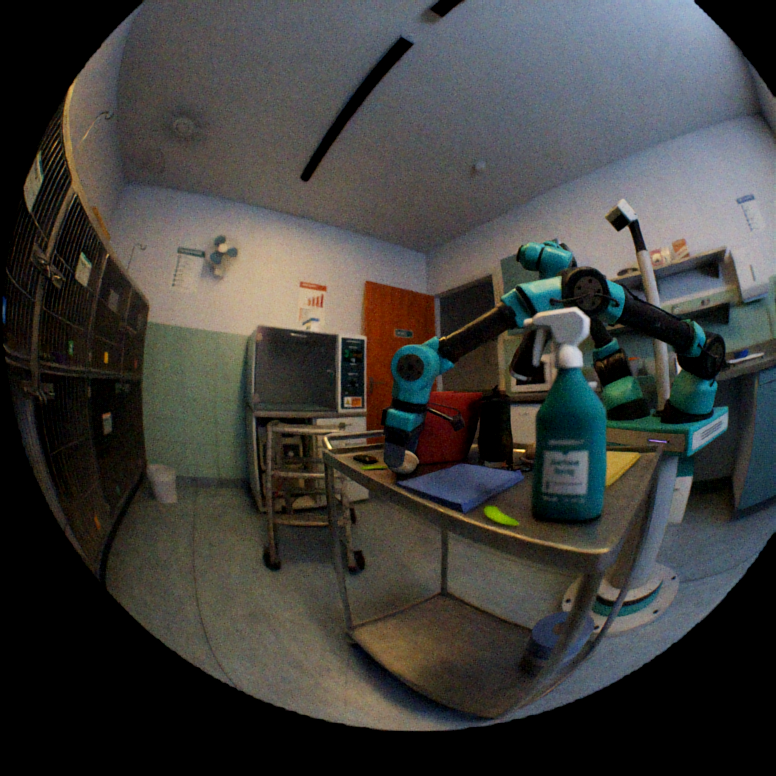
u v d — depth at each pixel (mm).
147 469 1203
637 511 222
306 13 816
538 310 547
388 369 2990
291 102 1440
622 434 709
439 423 626
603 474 267
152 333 1745
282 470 1255
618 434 728
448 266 3487
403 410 522
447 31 1027
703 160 1211
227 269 2287
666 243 1566
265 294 2490
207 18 573
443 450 627
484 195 2592
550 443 311
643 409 757
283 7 731
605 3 567
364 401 2252
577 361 324
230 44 852
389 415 515
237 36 816
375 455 704
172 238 1957
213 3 481
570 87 1296
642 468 366
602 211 2015
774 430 436
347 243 3159
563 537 232
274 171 2093
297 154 1944
